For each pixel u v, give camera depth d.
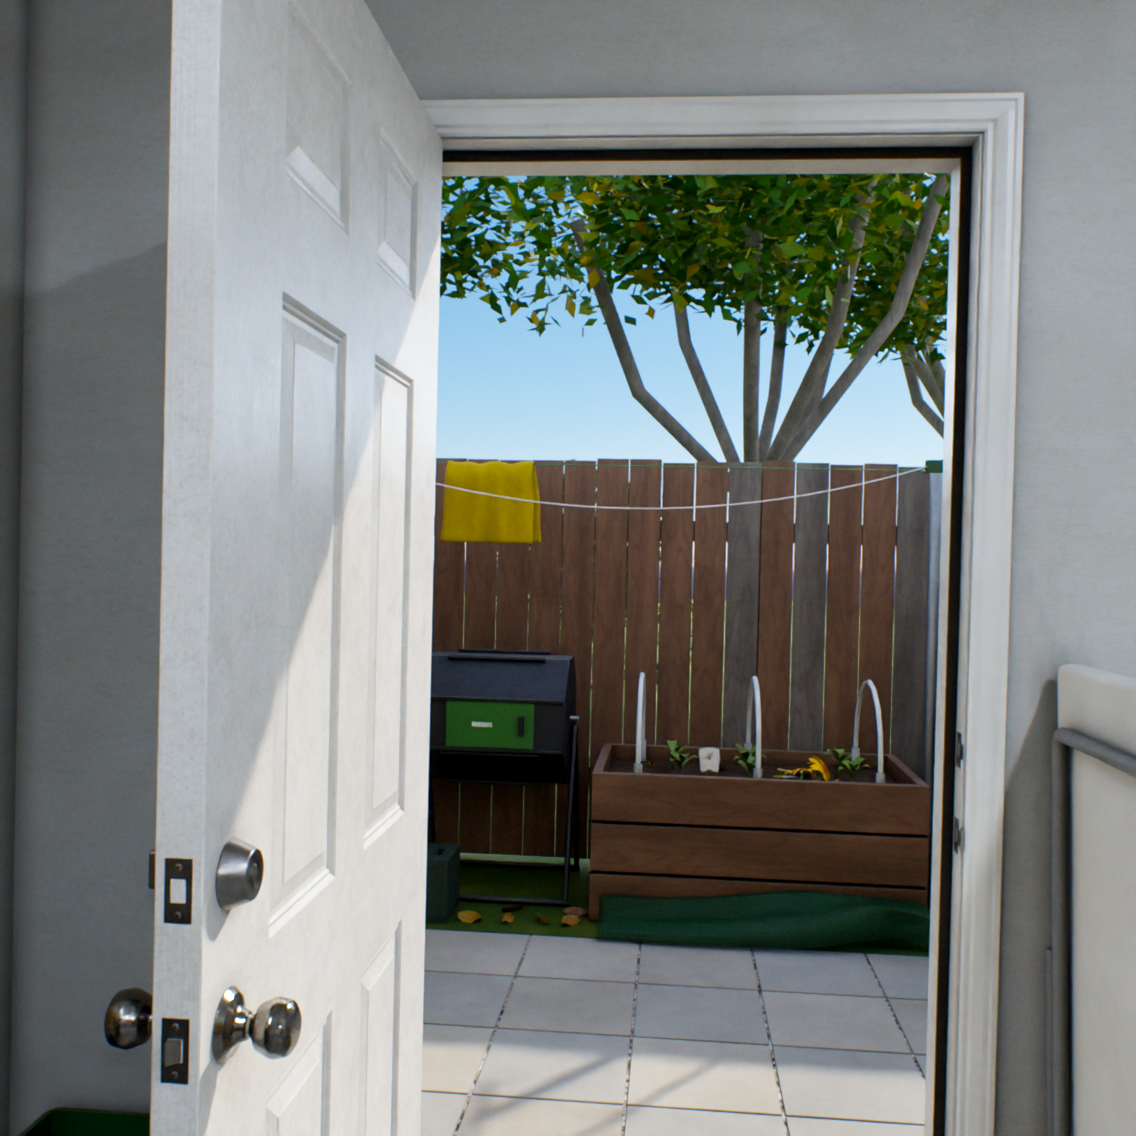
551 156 1.925
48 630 1.968
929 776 4.440
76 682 1.964
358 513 1.442
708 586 4.982
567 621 5.041
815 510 4.936
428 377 1.823
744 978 3.727
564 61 1.876
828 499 4.931
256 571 1.096
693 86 1.857
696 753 4.887
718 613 4.979
